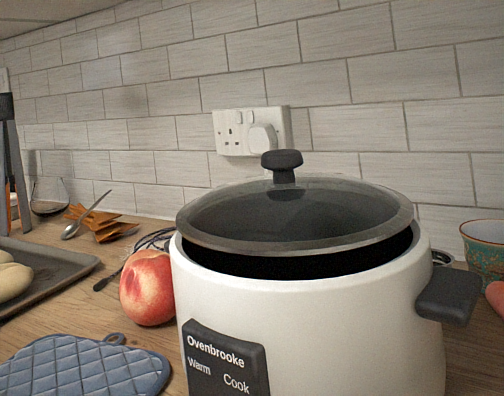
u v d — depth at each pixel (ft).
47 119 3.976
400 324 1.002
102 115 3.495
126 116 3.321
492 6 1.869
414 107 2.075
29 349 1.607
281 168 1.300
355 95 2.245
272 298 0.993
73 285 2.196
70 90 3.743
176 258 1.230
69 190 3.813
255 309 1.009
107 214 2.908
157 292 1.654
